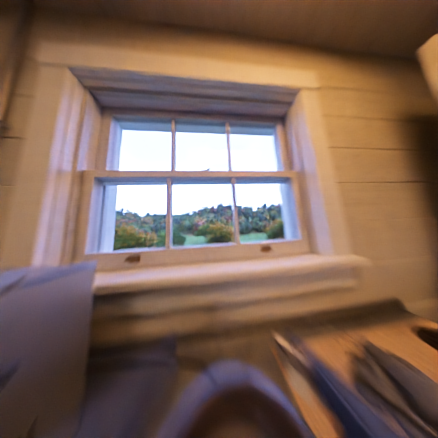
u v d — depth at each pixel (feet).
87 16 1.326
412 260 1.289
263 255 1.279
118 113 1.489
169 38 1.403
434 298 1.246
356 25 1.517
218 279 0.906
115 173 1.245
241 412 0.412
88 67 1.146
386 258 1.258
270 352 0.835
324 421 0.526
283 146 1.680
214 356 0.829
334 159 1.388
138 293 0.916
